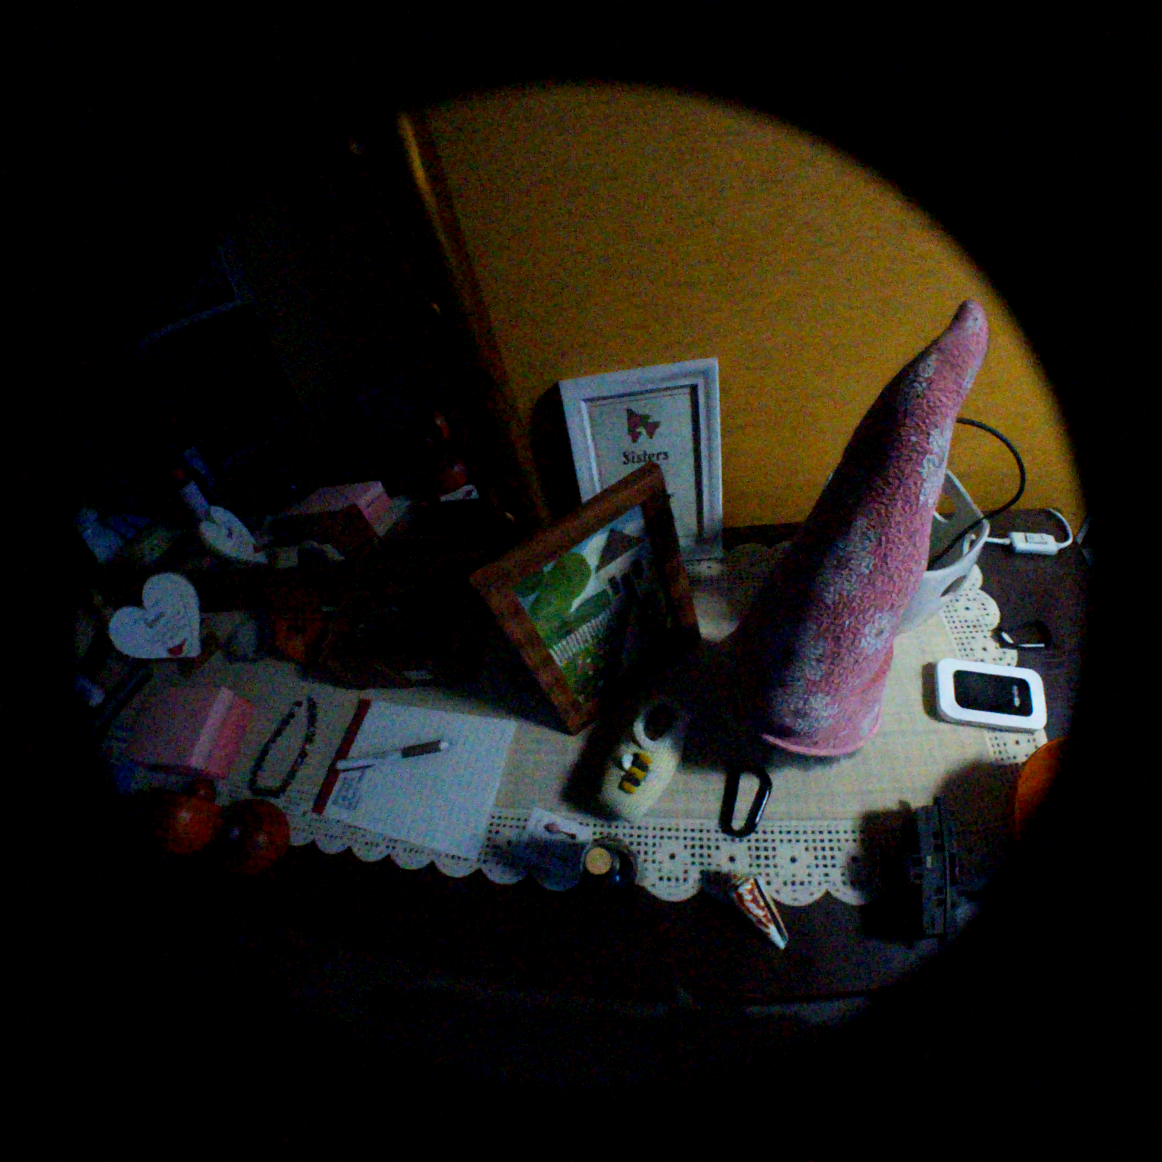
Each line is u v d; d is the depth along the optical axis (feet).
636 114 0.845
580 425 1.461
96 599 2.342
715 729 1.287
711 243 1.064
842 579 0.749
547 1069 0.166
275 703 1.719
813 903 0.972
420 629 1.594
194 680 1.916
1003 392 1.228
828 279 1.088
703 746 1.266
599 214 1.039
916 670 1.243
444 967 1.081
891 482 0.666
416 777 1.382
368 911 1.173
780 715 0.898
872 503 0.689
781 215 0.985
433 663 1.440
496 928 1.091
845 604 0.766
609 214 1.036
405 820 1.302
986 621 1.270
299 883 1.257
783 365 1.301
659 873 1.092
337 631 1.639
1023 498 1.534
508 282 1.195
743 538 1.703
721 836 1.113
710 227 1.034
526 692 1.502
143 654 1.808
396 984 0.294
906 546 0.698
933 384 0.627
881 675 0.861
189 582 1.900
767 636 0.893
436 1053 0.168
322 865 1.281
